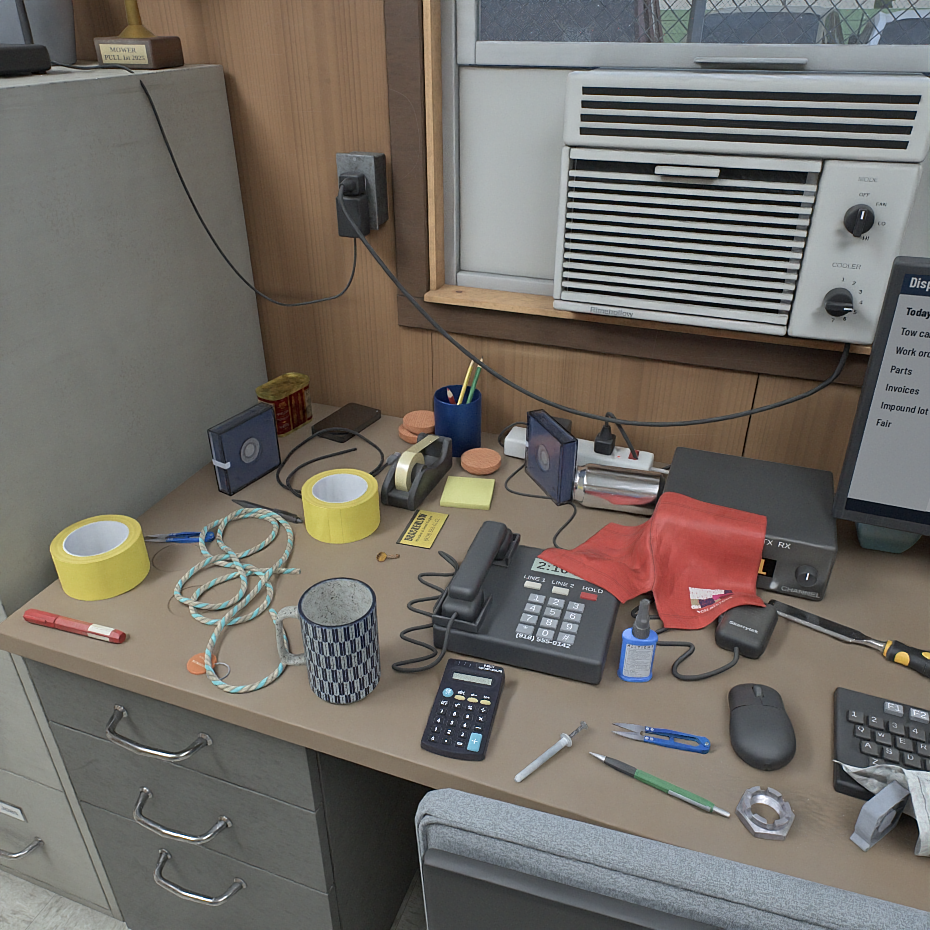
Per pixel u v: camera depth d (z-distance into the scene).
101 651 0.934
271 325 1.467
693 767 0.791
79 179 1.022
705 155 1.001
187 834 1.018
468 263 1.323
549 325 1.260
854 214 0.955
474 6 1.123
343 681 0.839
